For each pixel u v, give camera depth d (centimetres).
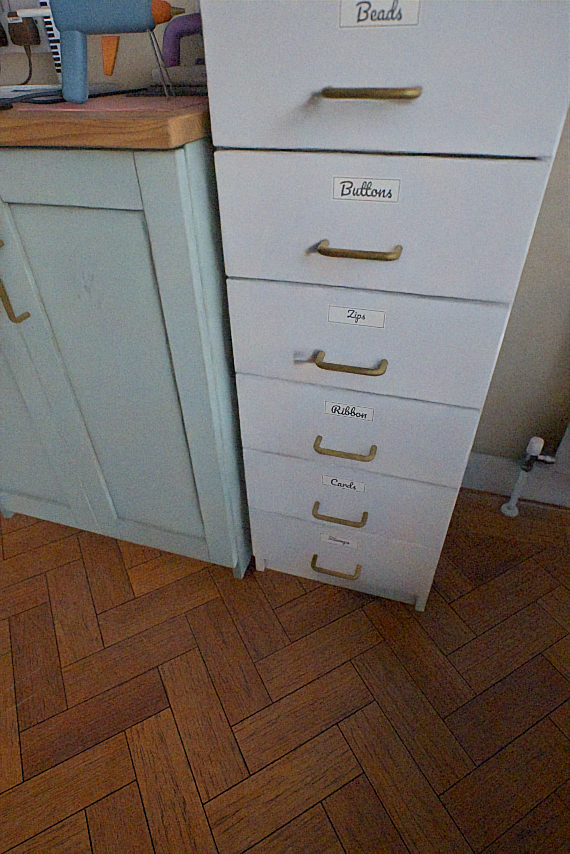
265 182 51.4
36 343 71.6
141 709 79.3
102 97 70.7
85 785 71.1
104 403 76.3
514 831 65.8
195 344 63.0
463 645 86.9
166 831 66.7
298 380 65.8
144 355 67.8
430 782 70.6
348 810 68.2
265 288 58.9
